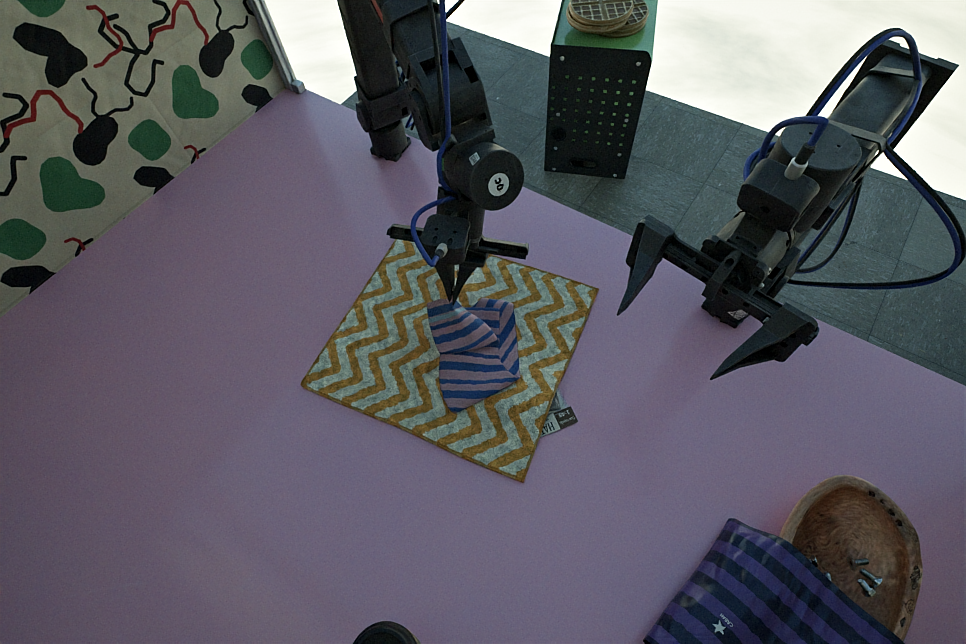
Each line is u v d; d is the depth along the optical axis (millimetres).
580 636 561
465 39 2307
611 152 1758
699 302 752
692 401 681
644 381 698
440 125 523
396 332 750
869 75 586
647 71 1490
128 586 613
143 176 898
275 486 660
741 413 669
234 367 747
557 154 1814
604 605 574
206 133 957
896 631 510
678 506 619
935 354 1457
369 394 708
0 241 769
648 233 464
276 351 756
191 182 937
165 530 642
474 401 684
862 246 1647
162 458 687
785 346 443
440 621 576
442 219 570
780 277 674
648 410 678
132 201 903
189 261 848
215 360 755
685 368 704
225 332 777
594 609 572
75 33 727
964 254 535
